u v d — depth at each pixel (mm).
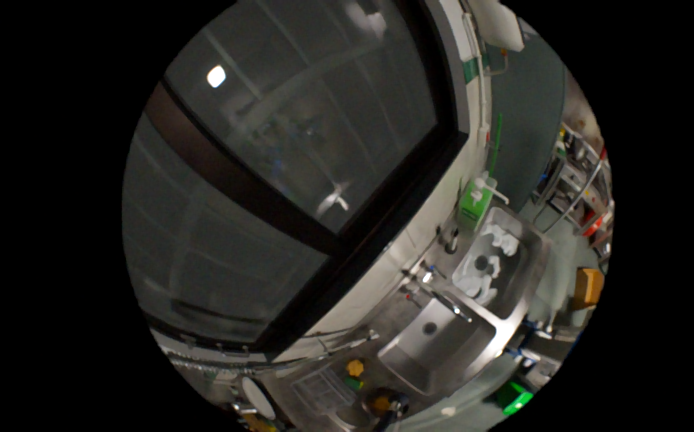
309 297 392
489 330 503
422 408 306
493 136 735
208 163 120
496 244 751
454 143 481
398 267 563
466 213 657
